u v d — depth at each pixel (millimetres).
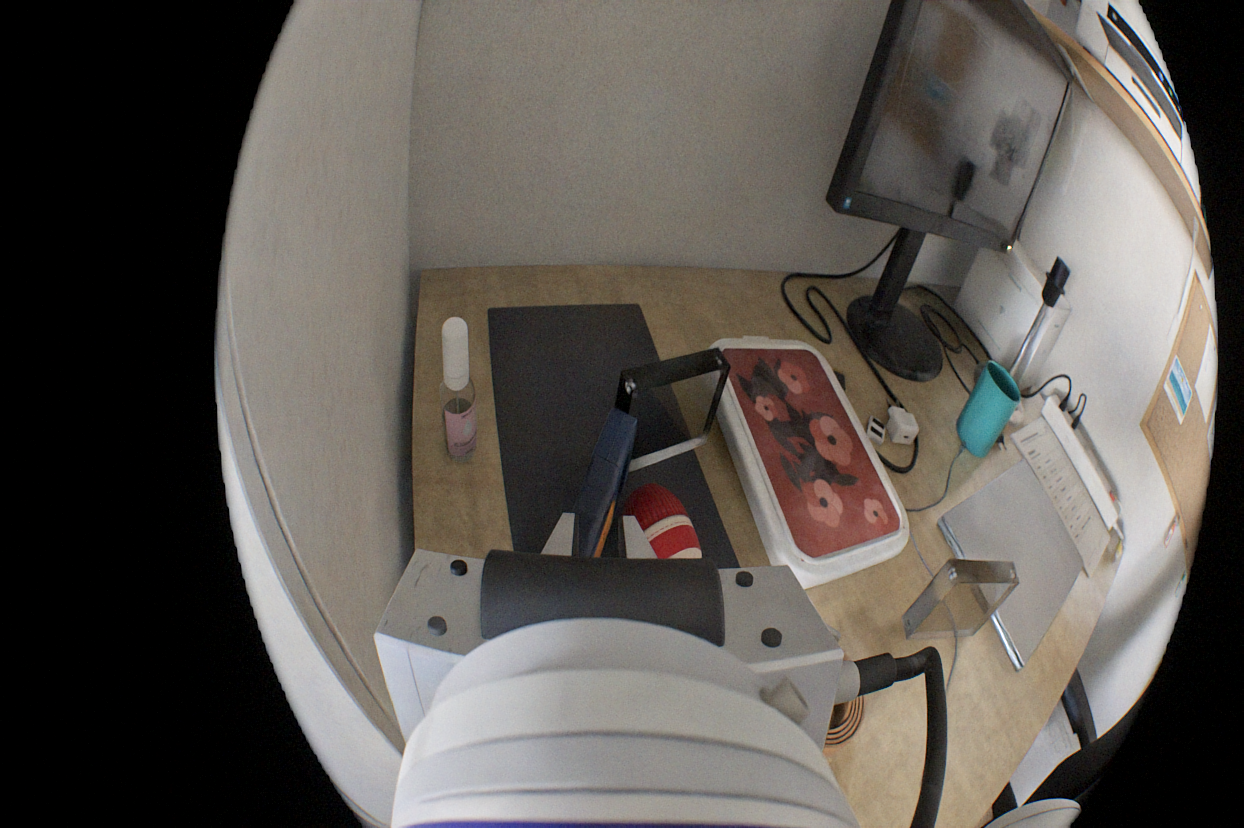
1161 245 659
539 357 546
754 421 539
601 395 544
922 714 408
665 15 558
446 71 466
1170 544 594
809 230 871
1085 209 878
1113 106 631
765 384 586
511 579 117
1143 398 739
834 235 906
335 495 175
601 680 64
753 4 595
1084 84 737
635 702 61
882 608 484
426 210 545
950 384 840
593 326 611
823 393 613
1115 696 666
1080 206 891
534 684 62
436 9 417
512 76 514
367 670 171
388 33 253
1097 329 872
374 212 298
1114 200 790
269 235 92
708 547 467
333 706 134
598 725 56
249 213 68
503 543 395
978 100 615
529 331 566
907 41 511
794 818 50
